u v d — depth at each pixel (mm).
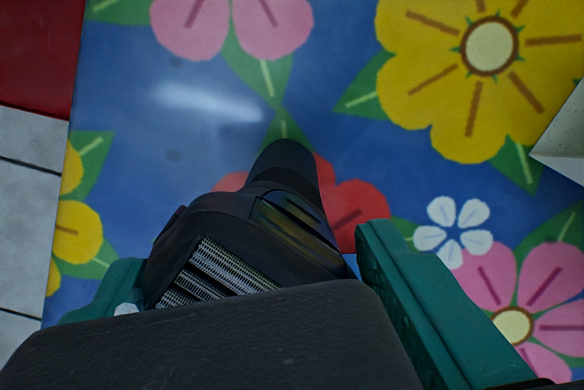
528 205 271
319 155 267
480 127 259
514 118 257
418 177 269
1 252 1132
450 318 86
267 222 124
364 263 128
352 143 264
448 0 241
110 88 261
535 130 258
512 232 276
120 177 276
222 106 261
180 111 263
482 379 72
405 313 92
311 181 195
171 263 110
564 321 291
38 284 1153
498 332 82
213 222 111
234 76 256
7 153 1058
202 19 248
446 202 272
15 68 551
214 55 253
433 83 253
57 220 286
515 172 265
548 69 248
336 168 269
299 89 257
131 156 272
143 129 267
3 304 1174
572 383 54
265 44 251
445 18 243
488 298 289
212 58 254
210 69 256
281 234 123
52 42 539
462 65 249
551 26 242
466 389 72
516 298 288
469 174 267
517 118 257
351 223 278
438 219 275
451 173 267
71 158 274
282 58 252
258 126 264
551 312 290
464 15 242
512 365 74
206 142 268
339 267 132
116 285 116
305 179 190
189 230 109
